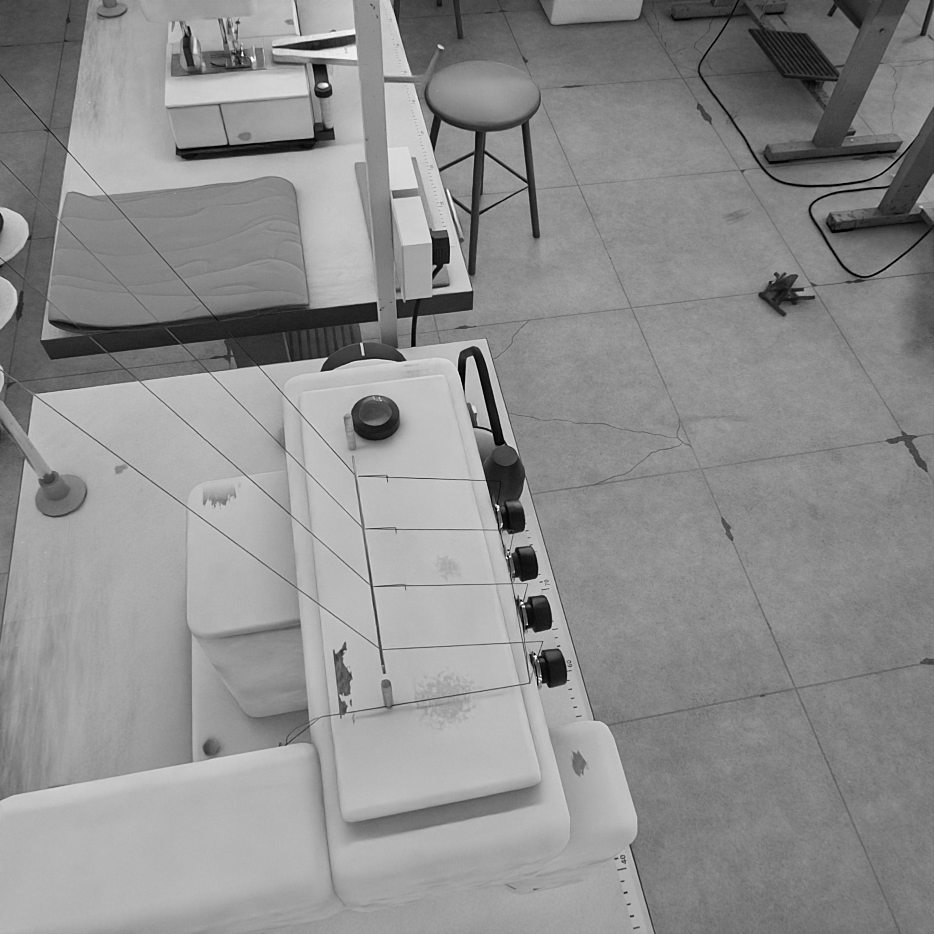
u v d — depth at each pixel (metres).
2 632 0.876
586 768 0.526
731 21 3.180
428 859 0.438
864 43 2.349
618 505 1.880
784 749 1.573
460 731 0.464
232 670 0.690
